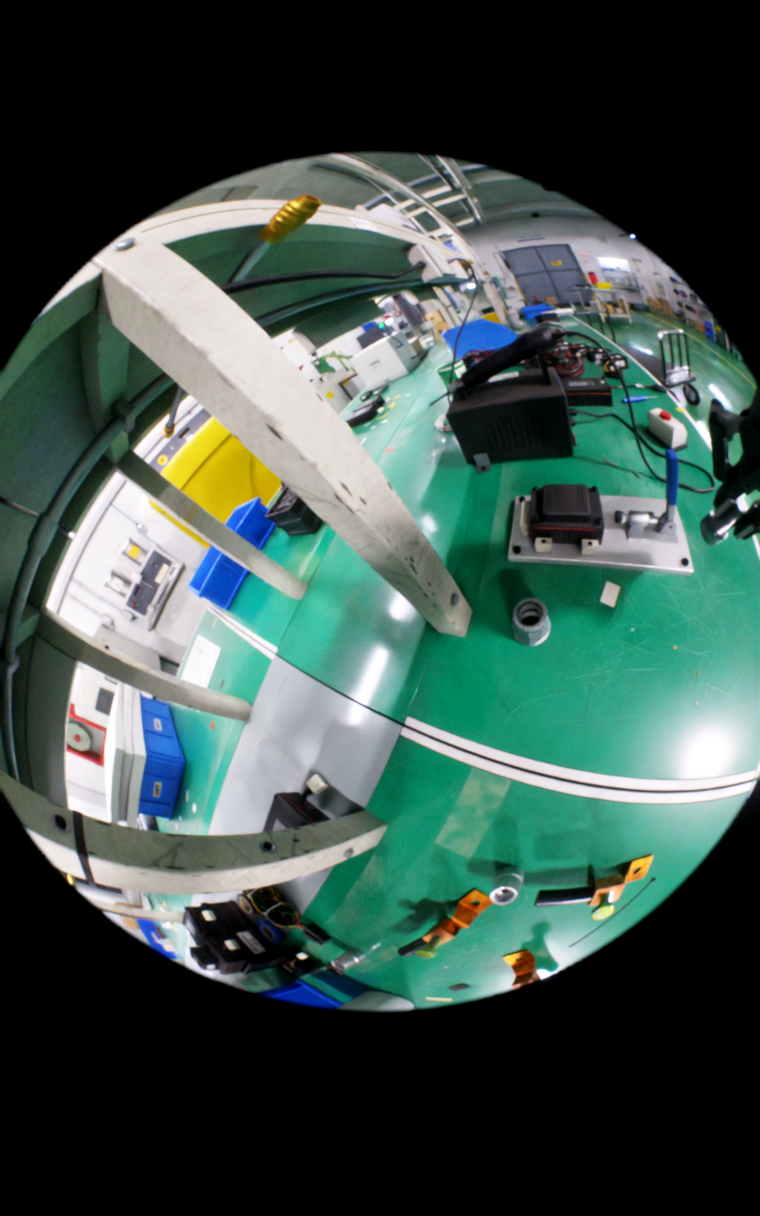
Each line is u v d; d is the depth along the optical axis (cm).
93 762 113.3
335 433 12.8
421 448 59.9
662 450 21.3
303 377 10.6
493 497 38.8
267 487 122.6
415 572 20.0
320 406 11.7
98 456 13.2
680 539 16.2
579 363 37.6
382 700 32.2
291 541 72.6
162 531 215.7
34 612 13.1
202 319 5.6
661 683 13.7
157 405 26.1
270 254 11.0
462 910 10.1
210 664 65.9
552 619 25.0
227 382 8.1
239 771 38.4
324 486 13.5
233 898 18.9
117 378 9.6
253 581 74.7
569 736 17.8
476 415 35.0
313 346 47.6
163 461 174.1
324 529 64.5
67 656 18.5
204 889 5.4
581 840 10.3
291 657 46.7
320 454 12.2
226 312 6.3
